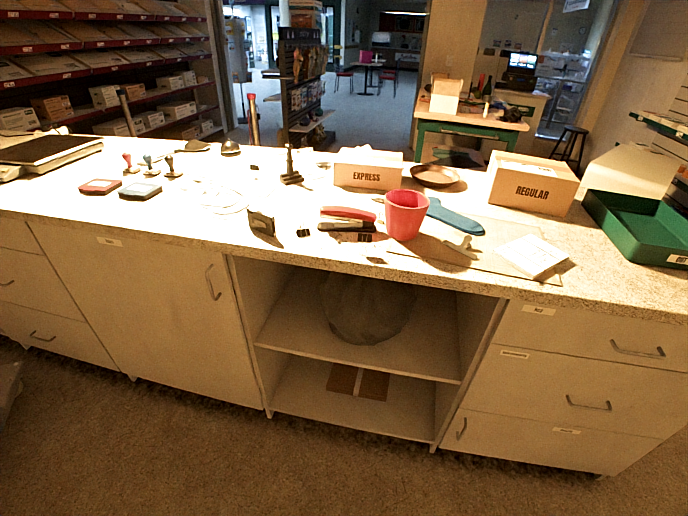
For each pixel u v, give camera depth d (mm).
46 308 1175
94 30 2555
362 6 13673
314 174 1119
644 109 2952
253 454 1223
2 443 1157
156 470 1143
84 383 1405
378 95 8167
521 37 14860
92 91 2738
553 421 956
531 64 3628
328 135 4402
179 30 3494
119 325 1121
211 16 3953
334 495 1123
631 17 3168
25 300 1177
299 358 1490
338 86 9203
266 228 779
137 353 1216
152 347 1160
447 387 1155
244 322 986
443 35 3547
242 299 930
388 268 710
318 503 1099
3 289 1168
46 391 1355
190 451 1212
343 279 1029
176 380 1278
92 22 2708
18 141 1388
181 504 1062
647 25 2957
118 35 2707
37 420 1246
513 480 1178
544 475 1192
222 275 851
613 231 847
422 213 742
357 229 818
